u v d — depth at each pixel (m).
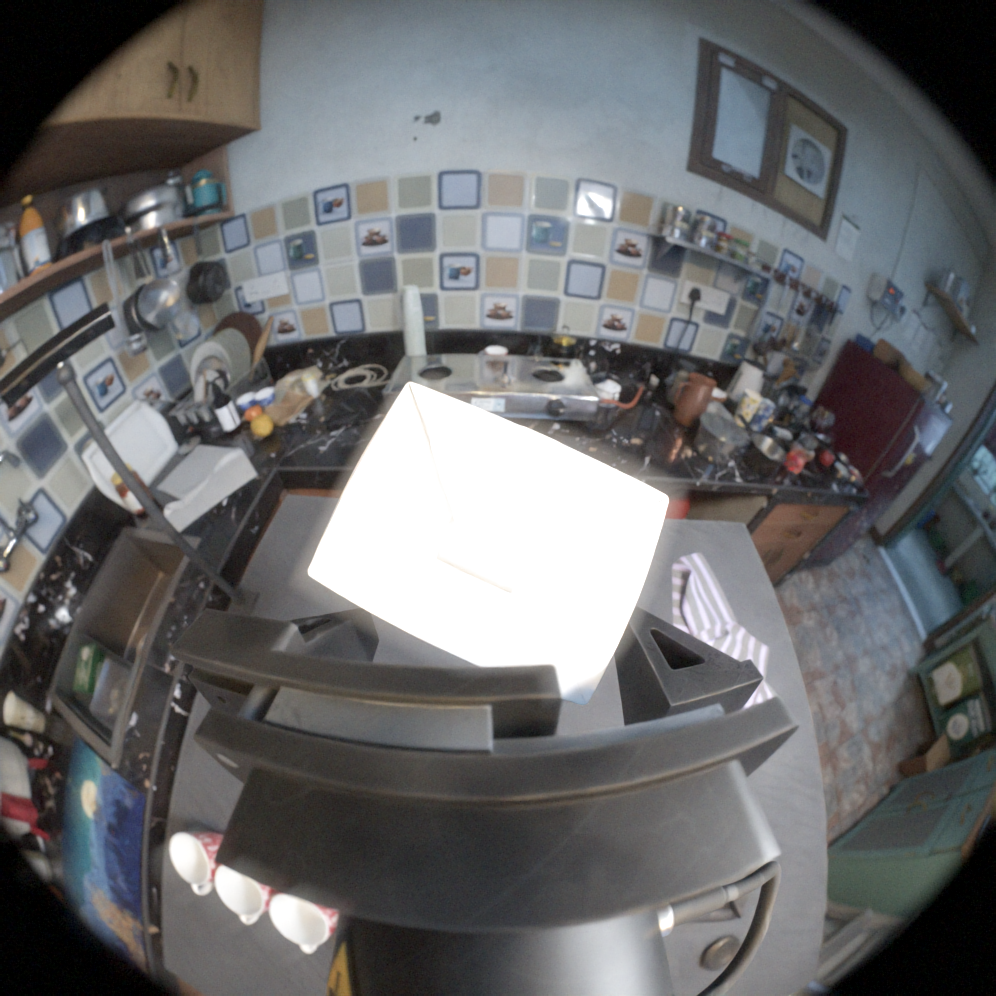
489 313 1.112
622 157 0.649
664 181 0.688
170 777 0.277
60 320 0.278
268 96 0.363
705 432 0.866
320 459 0.824
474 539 0.090
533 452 0.095
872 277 0.662
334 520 0.090
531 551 0.090
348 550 0.089
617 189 0.737
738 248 0.749
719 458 0.865
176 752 0.319
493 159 0.690
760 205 0.654
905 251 0.464
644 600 0.583
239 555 0.641
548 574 0.089
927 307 0.590
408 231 0.868
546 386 0.928
